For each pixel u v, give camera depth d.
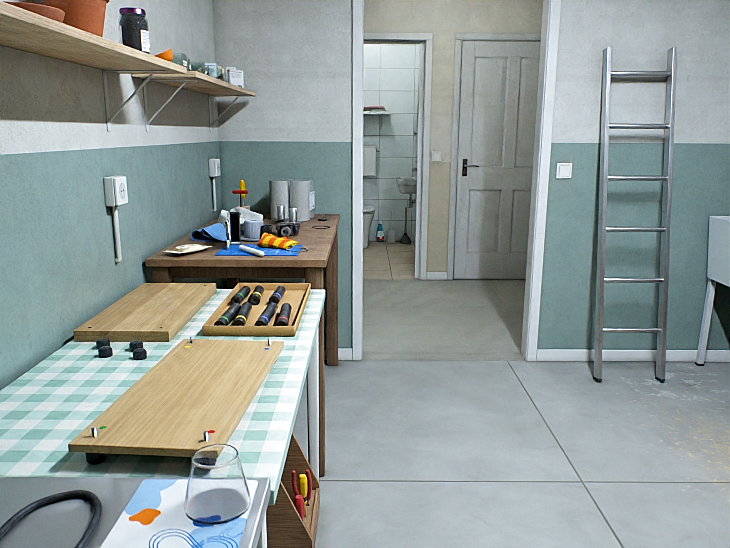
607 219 3.513
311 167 3.452
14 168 1.426
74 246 1.723
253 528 0.817
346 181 3.468
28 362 1.490
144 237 2.269
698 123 3.396
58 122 1.630
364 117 7.415
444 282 5.615
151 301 1.942
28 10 1.161
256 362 1.391
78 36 1.258
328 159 3.442
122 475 1.016
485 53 5.292
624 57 3.321
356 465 2.526
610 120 3.393
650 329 3.371
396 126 7.438
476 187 5.543
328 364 3.596
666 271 3.331
